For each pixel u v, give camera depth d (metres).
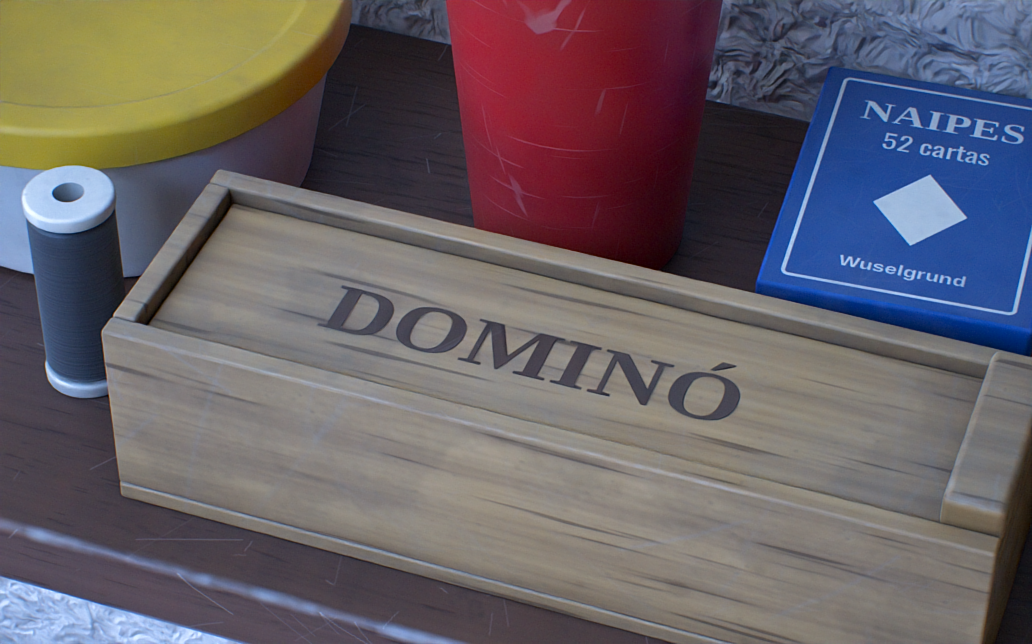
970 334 0.651
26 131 0.668
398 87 0.781
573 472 0.598
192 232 0.649
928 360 0.621
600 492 0.599
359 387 0.608
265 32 0.703
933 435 0.604
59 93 0.682
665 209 0.702
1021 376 0.604
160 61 0.693
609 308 0.635
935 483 0.593
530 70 0.660
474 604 0.631
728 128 0.767
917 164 0.693
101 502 0.655
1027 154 0.697
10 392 0.684
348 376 0.611
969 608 0.583
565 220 0.693
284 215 0.660
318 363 0.620
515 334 0.628
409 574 0.638
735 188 0.747
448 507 0.619
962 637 0.589
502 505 0.612
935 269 0.662
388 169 0.752
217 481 0.640
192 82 0.686
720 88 0.776
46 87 0.684
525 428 0.599
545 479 0.602
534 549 0.618
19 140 0.670
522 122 0.674
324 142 0.761
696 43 0.668
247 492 0.639
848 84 0.719
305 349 0.624
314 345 0.625
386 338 0.627
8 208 0.696
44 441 0.670
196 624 0.647
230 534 0.647
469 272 0.645
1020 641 0.623
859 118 0.707
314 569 0.639
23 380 0.687
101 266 0.658
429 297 0.638
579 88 0.661
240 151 0.698
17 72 0.689
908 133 0.703
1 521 0.650
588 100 0.664
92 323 0.667
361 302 0.636
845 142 0.700
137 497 0.654
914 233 0.672
